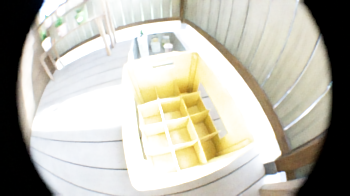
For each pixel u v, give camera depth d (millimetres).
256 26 317
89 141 415
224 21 527
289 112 237
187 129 471
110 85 667
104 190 259
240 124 246
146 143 396
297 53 157
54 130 385
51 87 680
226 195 266
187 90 604
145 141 390
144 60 381
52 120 431
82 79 723
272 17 204
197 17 835
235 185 292
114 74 738
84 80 713
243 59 491
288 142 217
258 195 208
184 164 379
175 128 466
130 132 242
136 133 296
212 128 426
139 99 519
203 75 414
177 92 507
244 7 324
